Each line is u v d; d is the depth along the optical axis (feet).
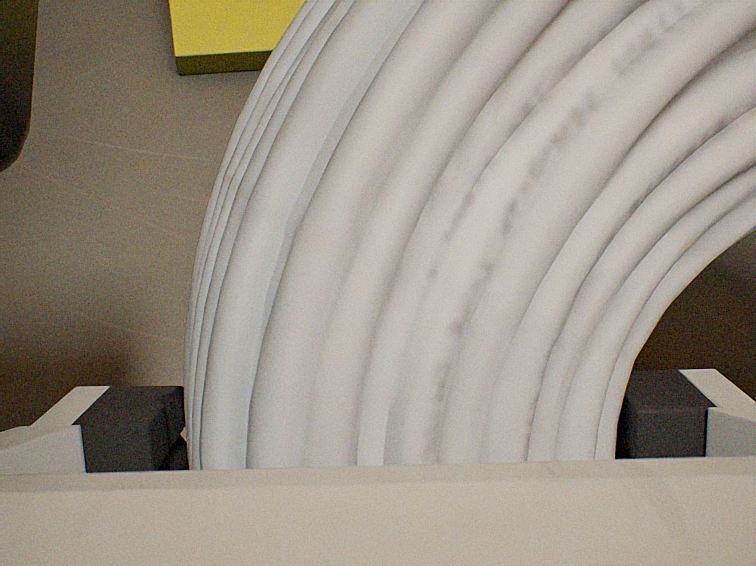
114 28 0.790
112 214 0.712
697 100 0.287
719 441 0.308
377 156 0.249
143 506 0.186
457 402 0.285
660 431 0.315
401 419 0.278
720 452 0.308
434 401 0.277
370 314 0.264
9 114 0.290
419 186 0.258
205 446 0.291
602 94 0.276
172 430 0.356
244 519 0.178
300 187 0.274
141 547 0.169
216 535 0.172
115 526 0.178
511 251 0.277
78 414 0.330
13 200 0.706
